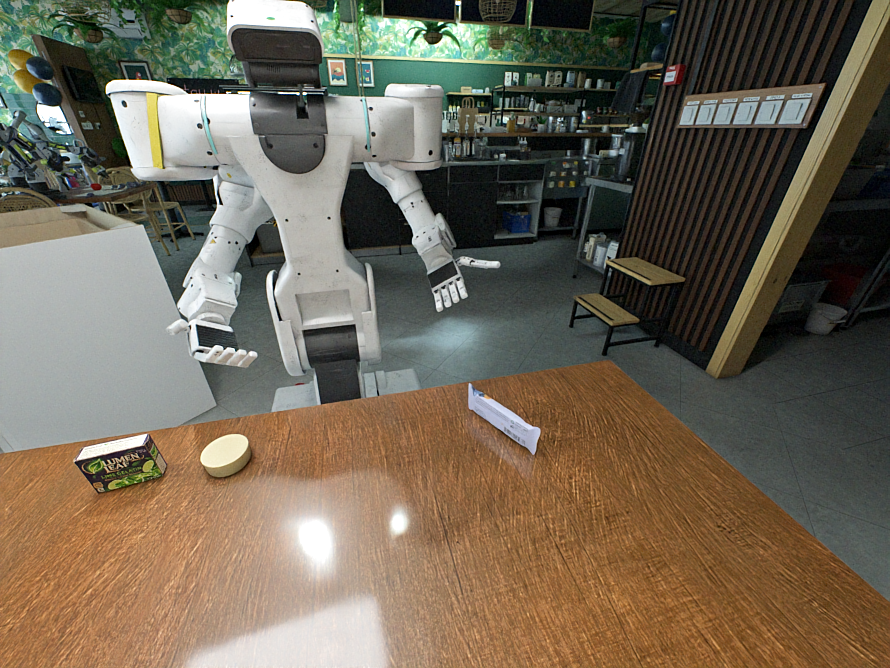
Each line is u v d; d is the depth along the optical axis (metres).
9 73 5.371
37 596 0.413
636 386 0.758
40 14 5.164
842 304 2.392
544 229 4.214
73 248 1.176
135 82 0.527
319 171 0.607
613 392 0.741
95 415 1.358
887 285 2.685
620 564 0.447
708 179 1.842
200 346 0.648
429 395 0.732
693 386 1.877
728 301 1.820
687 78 1.881
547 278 3.235
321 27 6.022
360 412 0.688
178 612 0.401
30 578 0.430
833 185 1.469
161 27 5.546
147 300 1.387
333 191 0.632
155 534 0.479
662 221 2.147
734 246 1.746
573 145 4.403
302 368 0.835
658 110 2.063
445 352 2.162
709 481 0.553
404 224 3.668
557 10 3.939
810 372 1.986
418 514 0.506
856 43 1.255
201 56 5.825
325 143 0.585
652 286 1.960
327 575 0.436
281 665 0.362
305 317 0.782
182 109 0.530
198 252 3.911
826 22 1.317
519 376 0.788
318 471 0.569
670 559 0.452
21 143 2.461
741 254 1.719
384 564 0.447
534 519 0.499
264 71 0.536
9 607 0.403
